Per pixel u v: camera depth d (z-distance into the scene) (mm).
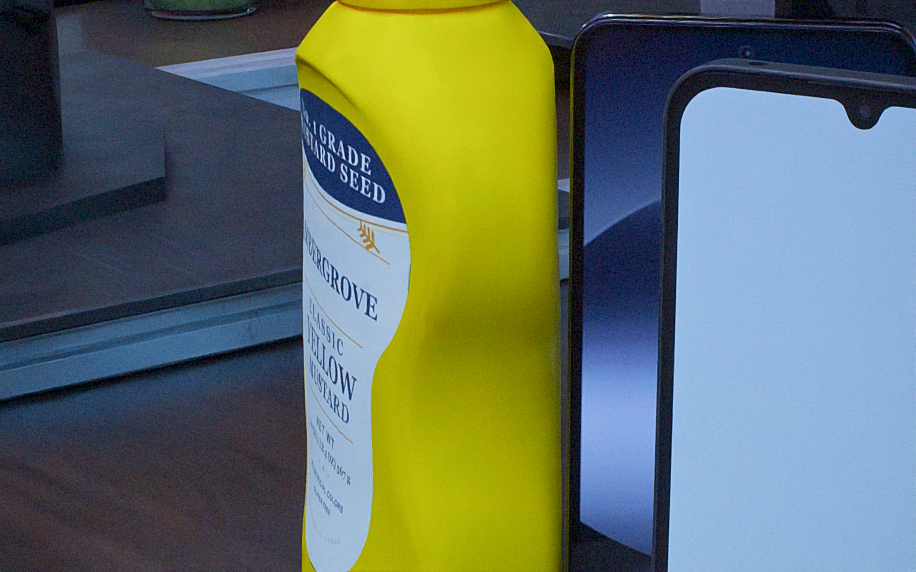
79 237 835
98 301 761
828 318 443
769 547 460
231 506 694
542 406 566
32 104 877
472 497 560
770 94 438
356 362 568
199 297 779
